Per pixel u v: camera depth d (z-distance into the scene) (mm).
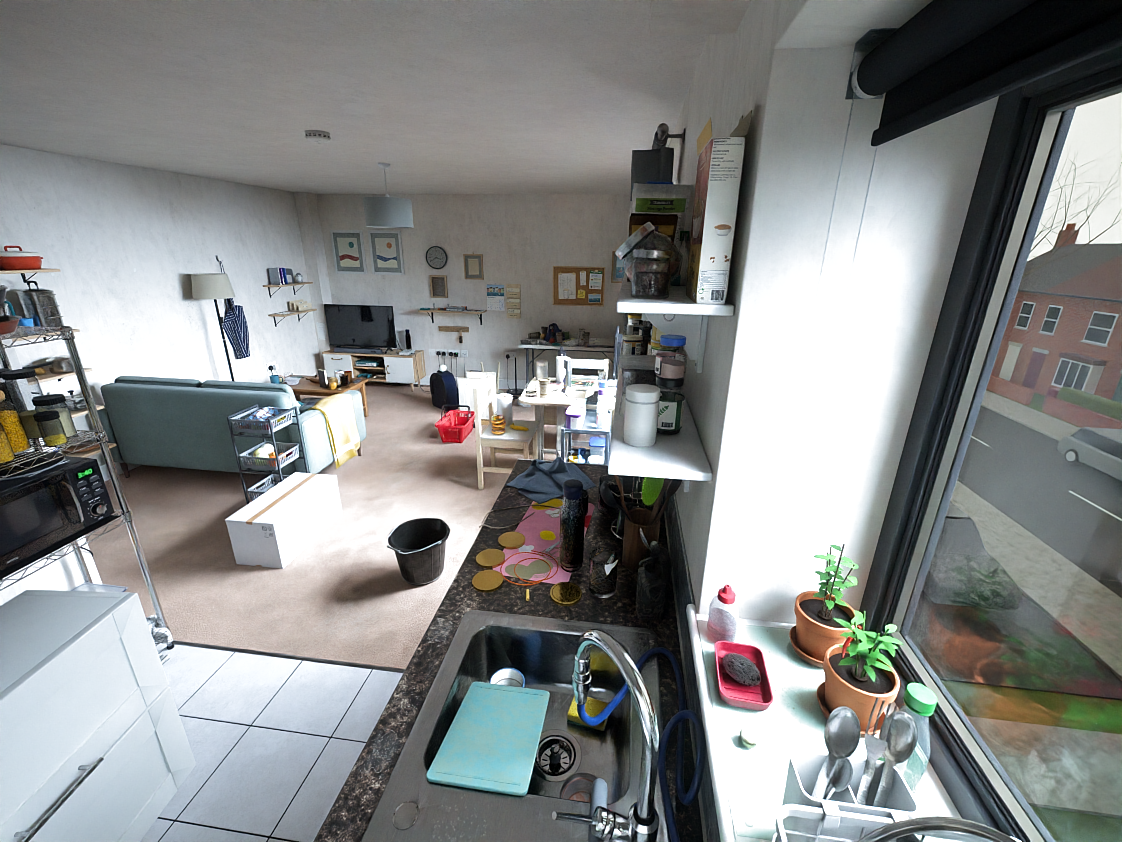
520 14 1247
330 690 2054
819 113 687
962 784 646
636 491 1705
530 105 2055
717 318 972
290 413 3319
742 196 810
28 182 3226
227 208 4817
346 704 1993
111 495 3592
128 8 1247
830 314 773
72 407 3438
